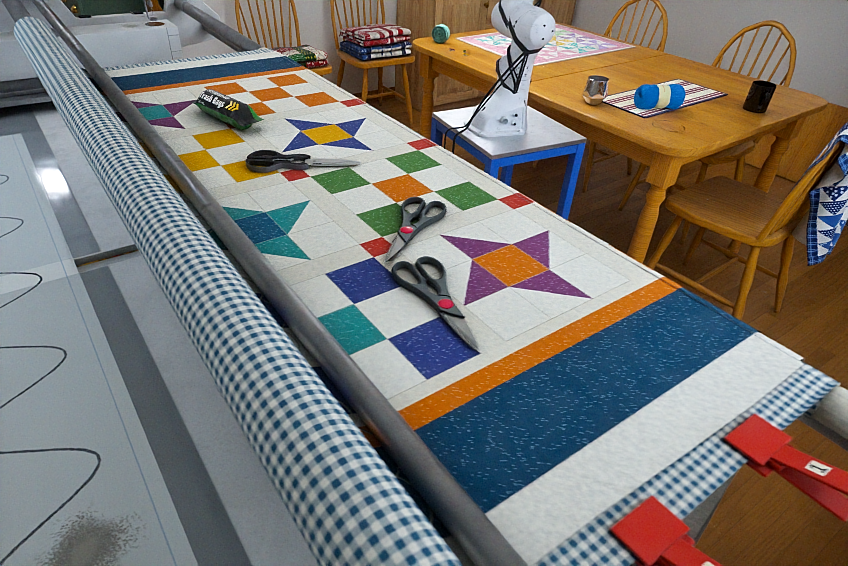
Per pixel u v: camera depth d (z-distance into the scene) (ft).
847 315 7.911
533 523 1.666
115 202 2.391
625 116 6.668
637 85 7.655
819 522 5.344
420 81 13.154
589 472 1.816
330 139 3.848
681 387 2.136
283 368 1.546
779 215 6.263
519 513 1.689
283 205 3.096
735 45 11.730
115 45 5.924
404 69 12.163
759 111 6.858
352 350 2.209
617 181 11.001
